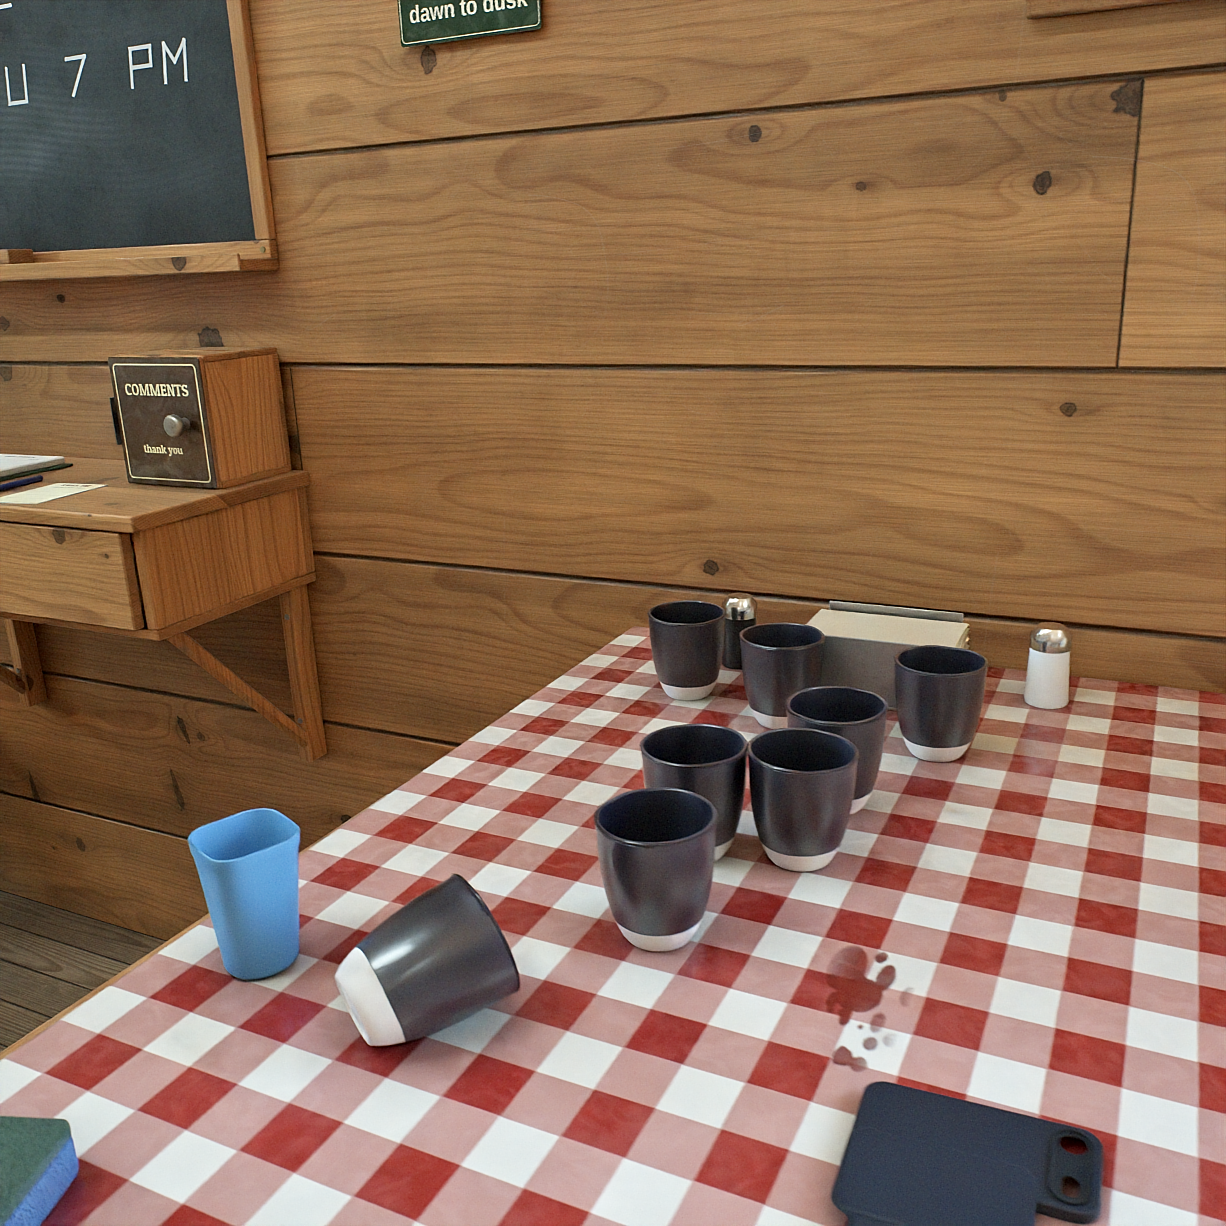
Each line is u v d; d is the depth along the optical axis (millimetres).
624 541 1484
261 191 1560
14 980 2050
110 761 2081
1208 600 1197
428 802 1022
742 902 845
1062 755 1068
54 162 1718
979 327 1221
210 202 1610
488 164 1419
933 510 1297
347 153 1504
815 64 1219
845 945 788
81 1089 676
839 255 1264
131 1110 657
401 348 1552
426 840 954
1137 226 1130
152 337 1746
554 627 1569
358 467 1641
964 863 887
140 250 1684
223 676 1611
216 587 1552
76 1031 728
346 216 1532
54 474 1730
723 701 1228
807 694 997
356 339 1581
